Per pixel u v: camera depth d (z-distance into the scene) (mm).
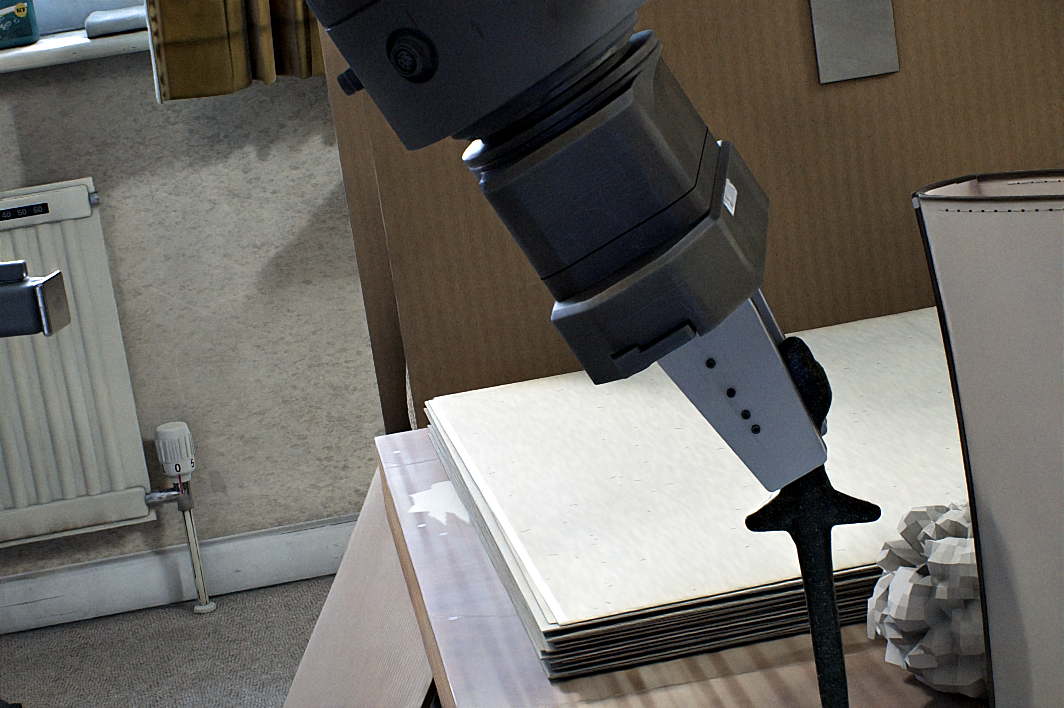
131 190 3406
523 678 922
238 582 3524
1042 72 1362
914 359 1200
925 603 830
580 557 979
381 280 1799
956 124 1362
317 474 3523
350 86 716
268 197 3433
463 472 1126
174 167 3408
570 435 1157
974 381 724
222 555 3513
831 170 1359
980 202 709
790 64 1343
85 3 3474
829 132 1354
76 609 3501
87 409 3402
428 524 1131
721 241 672
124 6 3482
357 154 1777
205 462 3498
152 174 3406
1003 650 735
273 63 3229
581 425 1172
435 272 1340
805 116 1350
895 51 1347
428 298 1343
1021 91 1363
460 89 672
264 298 3461
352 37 684
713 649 923
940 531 843
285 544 3522
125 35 3285
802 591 916
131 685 3224
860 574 924
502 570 1013
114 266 3424
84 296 3366
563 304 685
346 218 3454
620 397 1212
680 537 985
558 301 691
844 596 925
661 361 718
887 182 1364
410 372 1350
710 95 1341
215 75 3193
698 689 886
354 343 3492
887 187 1365
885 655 854
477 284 1345
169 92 3221
